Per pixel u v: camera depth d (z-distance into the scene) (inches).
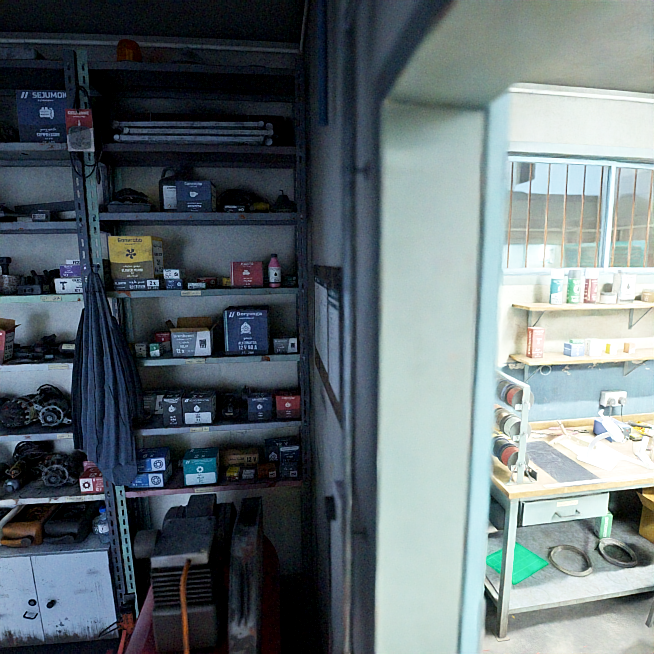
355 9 24.25
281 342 75.23
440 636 29.21
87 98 62.14
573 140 88.36
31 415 73.74
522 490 71.42
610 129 89.13
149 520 87.73
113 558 75.57
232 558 46.79
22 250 76.88
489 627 79.77
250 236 82.28
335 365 44.37
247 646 42.90
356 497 34.87
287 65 78.31
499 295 26.04
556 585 81.66
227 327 73.10
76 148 61.86
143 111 76.12
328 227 49.12
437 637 29.19
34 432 71.07
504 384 76.45
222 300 83.44
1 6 63.67
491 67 18.59
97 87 71.39
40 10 65.29
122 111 75.63
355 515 35.01
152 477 75.33
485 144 24.61
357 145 30.94
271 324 85.54
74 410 67.50
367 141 27.64
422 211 24.29
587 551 91.20
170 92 75.59
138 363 70.95
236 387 86.56
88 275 65.13
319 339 60.66
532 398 72.36
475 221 24.82
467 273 25.26
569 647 74.82
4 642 74.15
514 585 82.01
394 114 23.22
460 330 25.77
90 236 66.67
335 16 39.37
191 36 74.89
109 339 66.89
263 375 86.96
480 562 28.91
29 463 79.29
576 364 96.86
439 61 18.06
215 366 85.29
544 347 94.99
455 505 27.66
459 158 24.11
